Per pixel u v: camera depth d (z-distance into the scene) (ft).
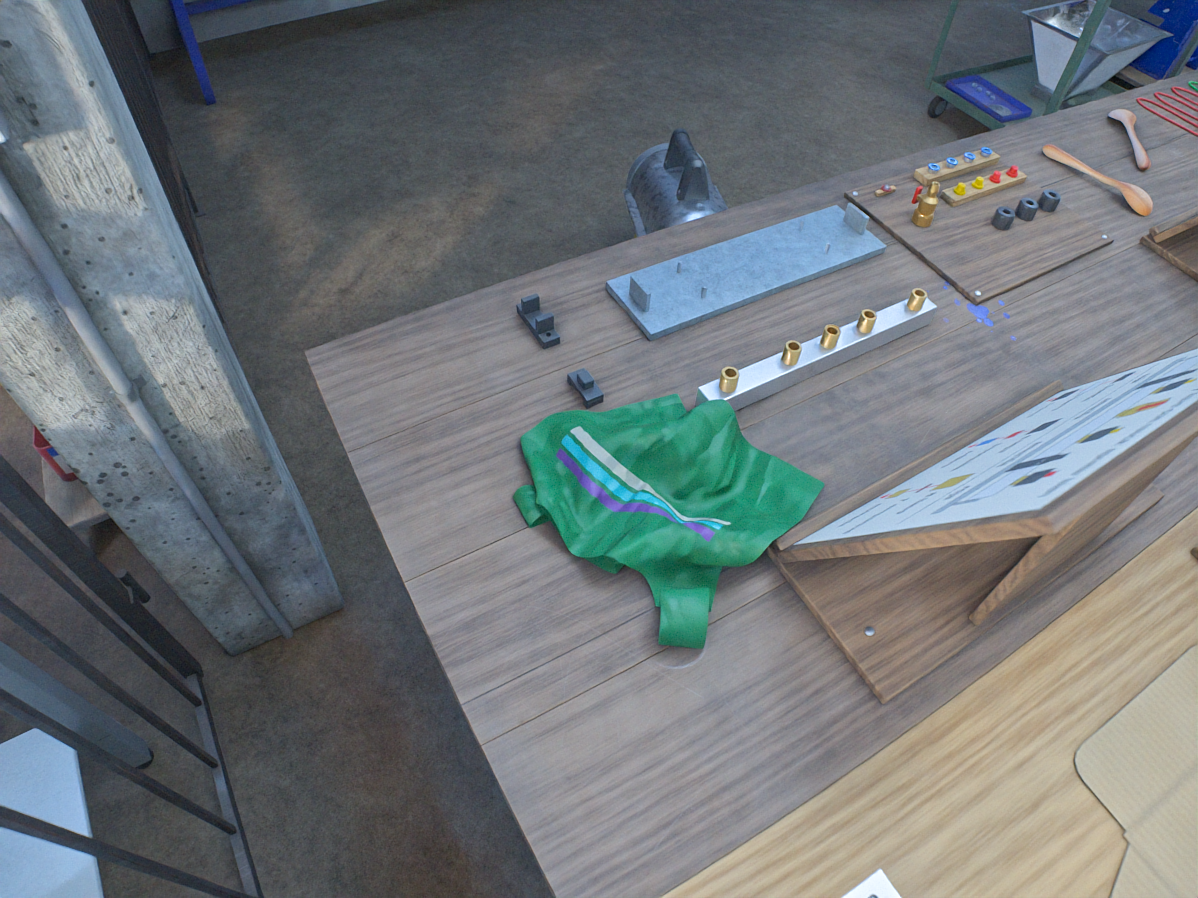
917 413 2.848
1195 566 2.446
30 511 2.990
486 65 9.965
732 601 2.340
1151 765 2.012
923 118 9.532
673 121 9.127
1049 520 1.367
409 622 4.978
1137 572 2.427
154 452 3.302
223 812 3.923
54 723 2.455
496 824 4.205
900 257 3.452
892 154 8.892
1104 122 4.468
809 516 2.543
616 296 3.163
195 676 4.401
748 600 2.343
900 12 11.872
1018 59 9.823
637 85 9.701
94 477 3.215
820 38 10.971
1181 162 4.207
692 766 2.021
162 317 2.868
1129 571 2.429
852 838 1.904
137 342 2.883
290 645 4.834
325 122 8.951
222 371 3.205
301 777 4.312
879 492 2.490
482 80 9.682
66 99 2.168
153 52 10.211
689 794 1.974
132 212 2.521
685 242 3.449
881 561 2.395
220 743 4.406
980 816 1.937
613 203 7.976
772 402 2.857
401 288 7.037
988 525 1.518
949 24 8.569
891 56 10.714
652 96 9.520
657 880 1.835
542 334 2.988
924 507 1.975
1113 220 3.764
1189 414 1.556
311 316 6.775
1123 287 3.406
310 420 6.020
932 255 3.427
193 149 8.560
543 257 7.371
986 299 3.267
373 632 4.921
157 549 3.729
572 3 11.431
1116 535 2.521
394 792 4.290
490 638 2.240
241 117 9.034
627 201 6.770
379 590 5.115
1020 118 8.861
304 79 9.676
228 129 8.850
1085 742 2.054
